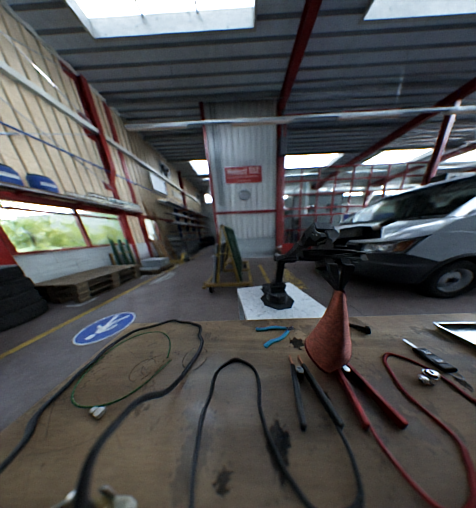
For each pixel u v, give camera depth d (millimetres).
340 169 5549
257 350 334
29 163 2080
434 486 151
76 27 2190
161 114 3829
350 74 3025
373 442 184
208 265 3914
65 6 1975
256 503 146
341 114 2911
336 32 2364
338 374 261
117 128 3654
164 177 5614
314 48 2565
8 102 1922
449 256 1467
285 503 145
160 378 278
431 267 1502
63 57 2522
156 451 184
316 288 2100
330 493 150
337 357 254
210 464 172
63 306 1863
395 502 144
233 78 2980
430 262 1492
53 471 171
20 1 1933
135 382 272
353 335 368
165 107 3625
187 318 1483
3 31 1922
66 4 1943
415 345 330
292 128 4514
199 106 3497
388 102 3748
